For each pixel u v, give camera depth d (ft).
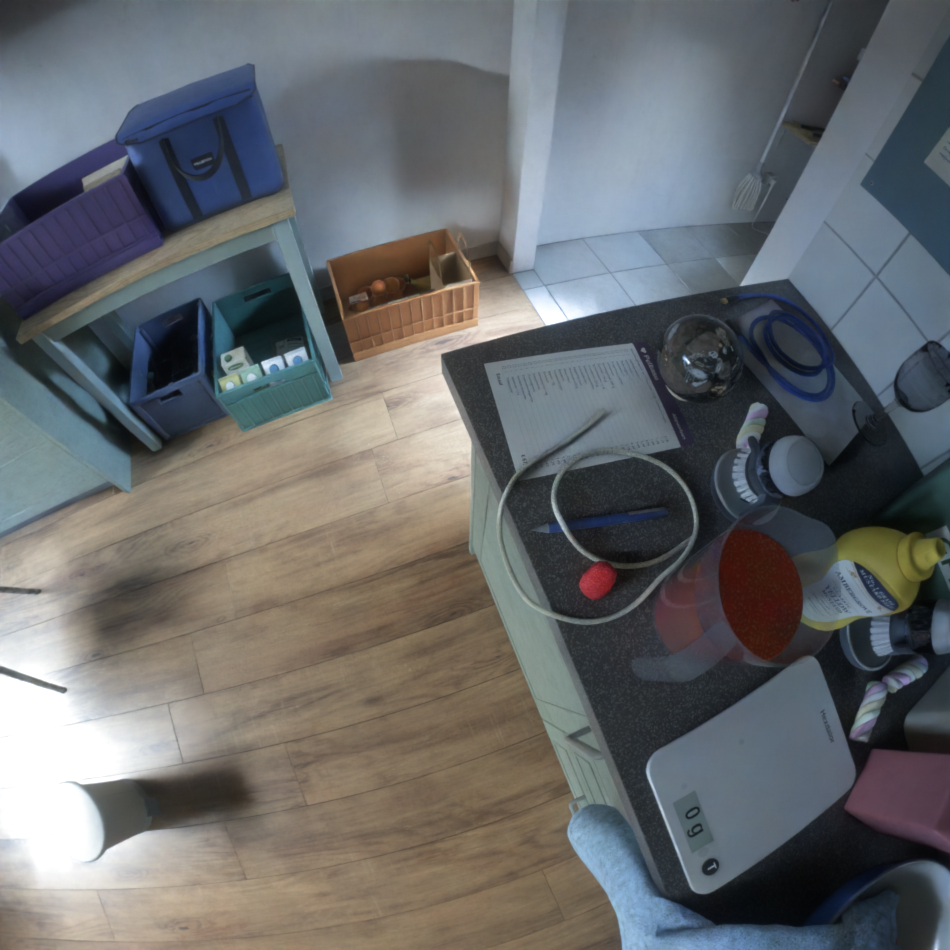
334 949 2.804
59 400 3.546
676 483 1.520
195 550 4.423
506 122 4.268
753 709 1.150
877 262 1.439
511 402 1.639
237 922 2.838
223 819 3.309
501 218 5.583
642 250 6.349
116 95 2.403
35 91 1.949
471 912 3.037
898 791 0.850
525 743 3.743
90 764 3.367
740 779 1.062
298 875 3.131
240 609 4.193
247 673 3.939
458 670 4.021
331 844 3.294
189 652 3.984
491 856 3.288
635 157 5.157
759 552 1.081
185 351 5.009
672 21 3.286
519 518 1.469
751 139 5.118
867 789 0.975
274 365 4.449
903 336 1.452
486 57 3.453
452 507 4.655
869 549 0.944
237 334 5.498
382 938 2.890
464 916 3.018
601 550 1.427
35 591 4.011
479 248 5.956
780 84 4.177
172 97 2.220
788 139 5.178
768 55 3.730
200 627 4.096
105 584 4.216
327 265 5.067
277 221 3.090
